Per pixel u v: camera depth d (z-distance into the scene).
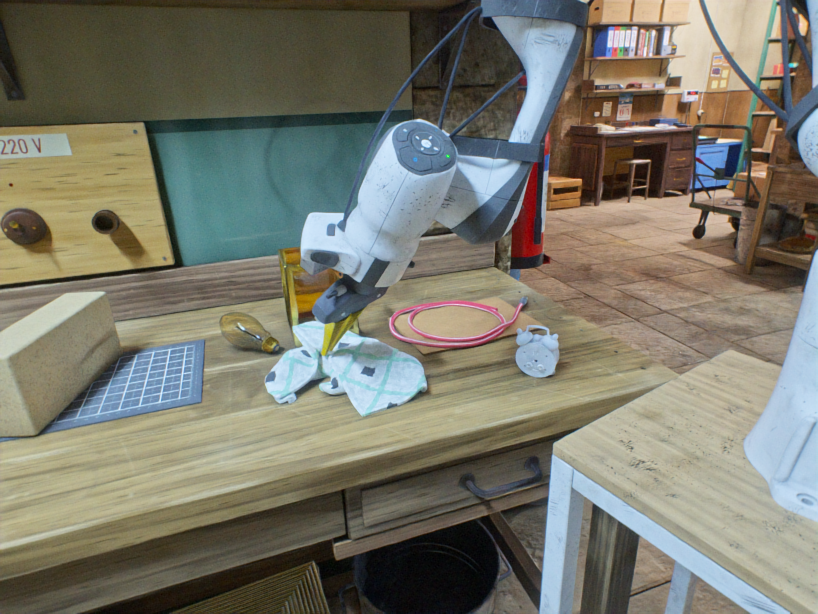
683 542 0.468
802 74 3.591
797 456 0.480
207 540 0.603
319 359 0.792
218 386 0.767
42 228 0.906
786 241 3.474
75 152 0.892
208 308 1.062
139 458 0.617
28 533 0.515
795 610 0.397
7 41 0.828
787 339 2.727
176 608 1.320
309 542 0.654
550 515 0.611
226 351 0.875
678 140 6.071
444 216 0.615
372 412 0.685
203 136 0.968
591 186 6.006
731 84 6.742
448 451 0.645
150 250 0.984
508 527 1.351
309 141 1.032
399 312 0.981
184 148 0.964
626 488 0.507
